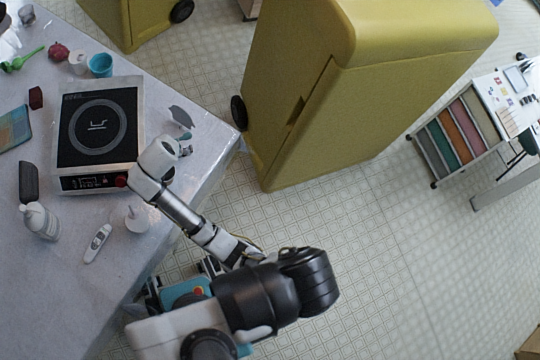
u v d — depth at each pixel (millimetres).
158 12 2169
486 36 1143
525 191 2535
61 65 1299
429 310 1964
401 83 1267
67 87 1153
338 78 1049
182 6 2259
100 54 1270
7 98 1189
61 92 1141
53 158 1047
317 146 1580
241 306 512
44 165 1134
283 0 1217
